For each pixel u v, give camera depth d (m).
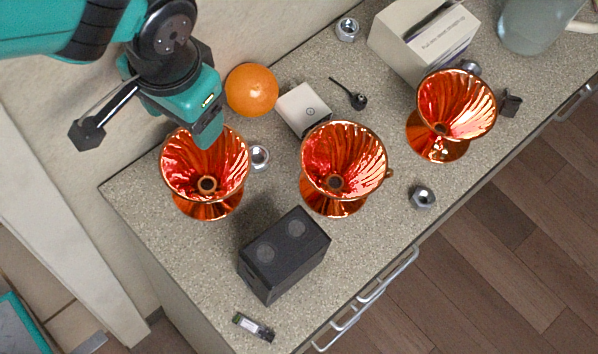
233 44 0.845
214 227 0.857
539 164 1.991
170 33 0.513
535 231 1.897
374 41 0.982
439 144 0.908
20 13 0.386
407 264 1.007
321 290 0.837
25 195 0.726
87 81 0.676
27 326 1.505
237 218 0.866
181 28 0.519
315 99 0.917
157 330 1.669
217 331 0.806
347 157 0.875
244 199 0.878
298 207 0.773
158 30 0.500
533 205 1.931
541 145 2.020
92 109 0.568
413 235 0.882
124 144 0.837
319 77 0.971
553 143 2.027
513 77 1.008
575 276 1.852
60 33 0.419
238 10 0.788
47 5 0.400
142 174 0.877
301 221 0.769
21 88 0.609
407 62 0.949
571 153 2.019
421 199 0.905
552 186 1.964
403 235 0.881
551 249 1.878
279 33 0.919
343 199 0.796
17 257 1.709
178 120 0.628
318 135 0.839
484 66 1.011
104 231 1.003
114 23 0.462
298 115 0.904
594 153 2.028
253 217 0.869
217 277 0.830
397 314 1.752
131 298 1.373
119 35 0.490
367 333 1.723
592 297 1.831
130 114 0.791
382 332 1.728
